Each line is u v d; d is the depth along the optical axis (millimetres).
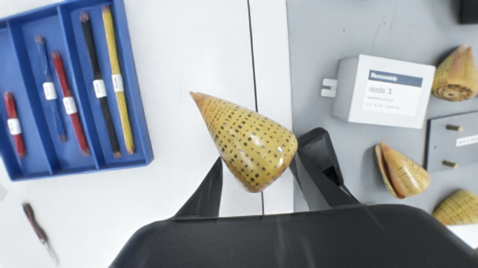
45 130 274
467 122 289
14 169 284
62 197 313
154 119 286
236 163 134
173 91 278
